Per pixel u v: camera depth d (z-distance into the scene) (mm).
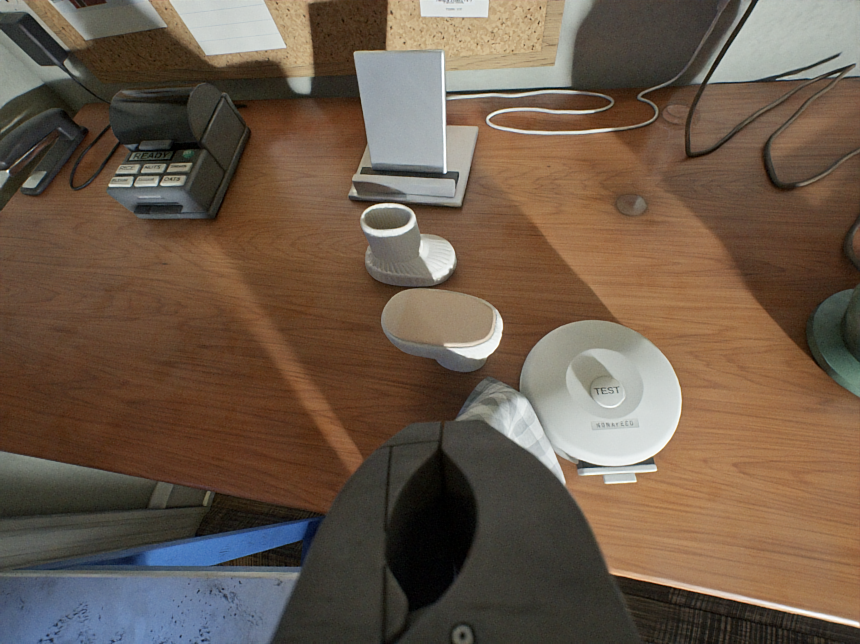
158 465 373
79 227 538
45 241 536
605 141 467
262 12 474
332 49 502
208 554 510
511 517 84
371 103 423
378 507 91
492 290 402
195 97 465
